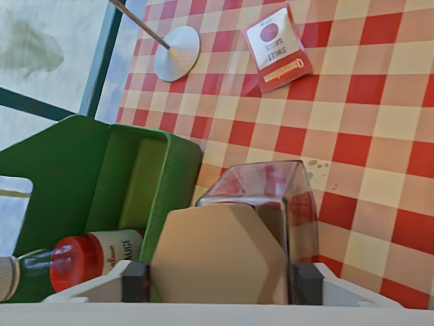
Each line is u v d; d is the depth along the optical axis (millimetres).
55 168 228
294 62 225
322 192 203
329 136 208
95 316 61
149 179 293
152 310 64
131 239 241
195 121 280
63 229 245
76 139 239
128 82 348
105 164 271
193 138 277
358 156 195
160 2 341
